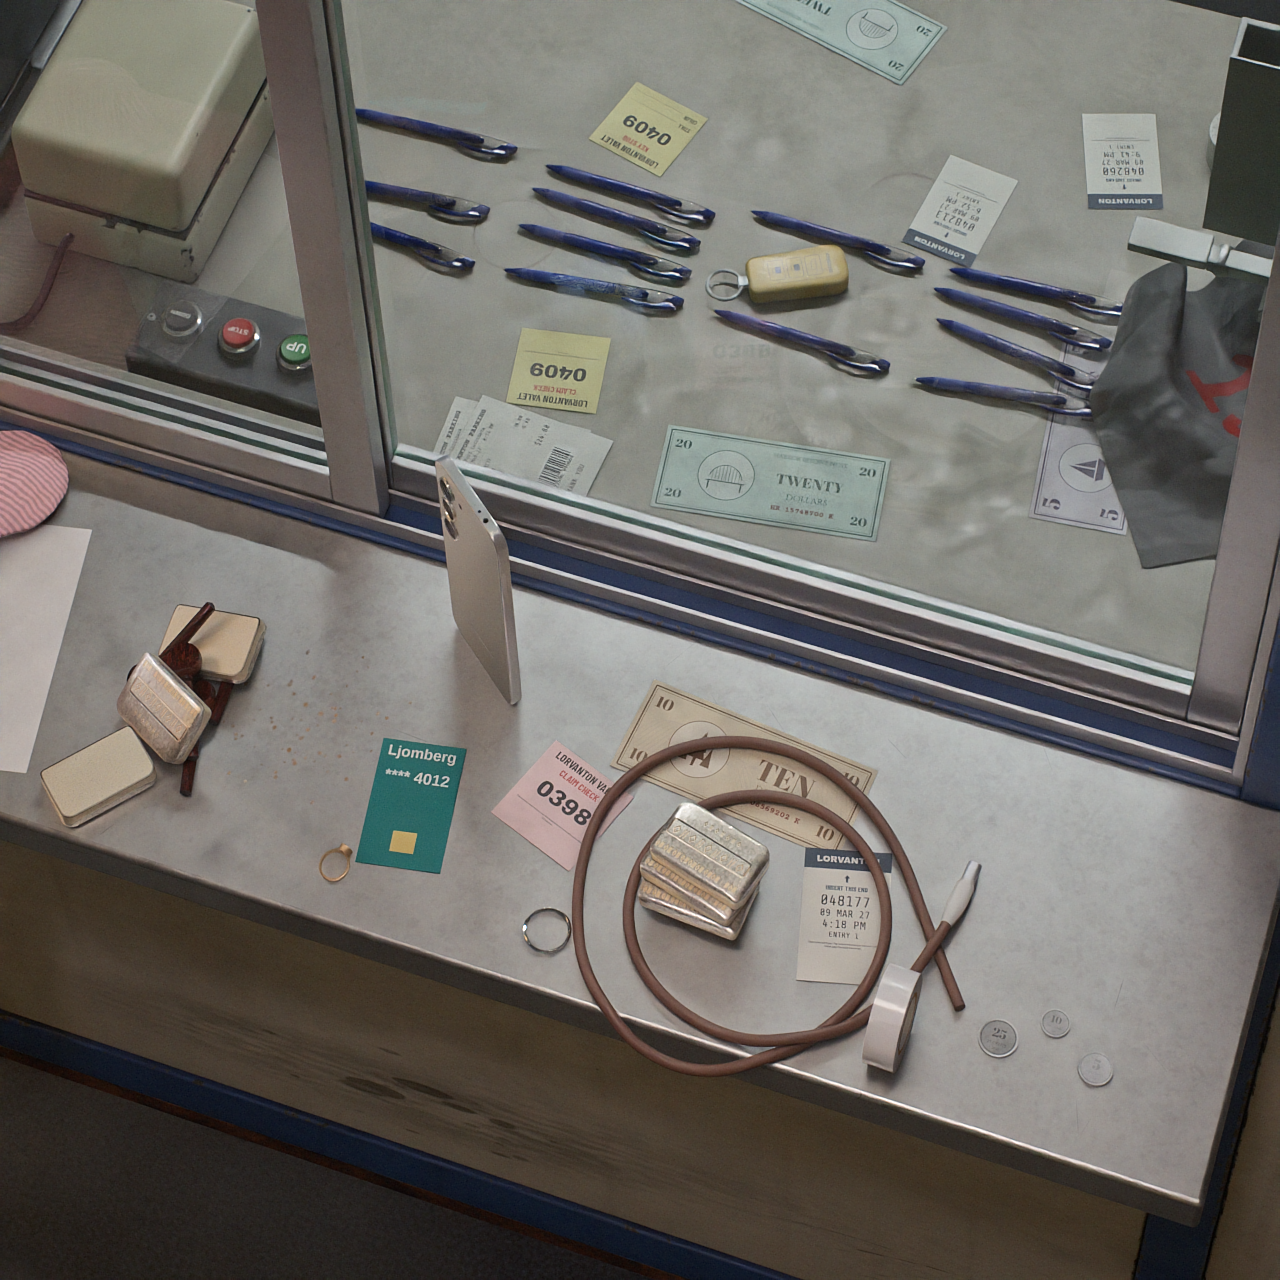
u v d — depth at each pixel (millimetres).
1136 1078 1925
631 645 2098
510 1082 2706
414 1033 2699
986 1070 1930
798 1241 2745
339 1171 2952
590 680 2084
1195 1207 1884
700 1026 1943
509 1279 2893
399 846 2021
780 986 1963
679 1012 1948
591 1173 2785
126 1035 2905
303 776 2051
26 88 2369
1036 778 2037
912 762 2046
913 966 1956
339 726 2070
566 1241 2895
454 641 2103
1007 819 2022
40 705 2084
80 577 2137
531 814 2031
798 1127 2587
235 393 2250
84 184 2277
